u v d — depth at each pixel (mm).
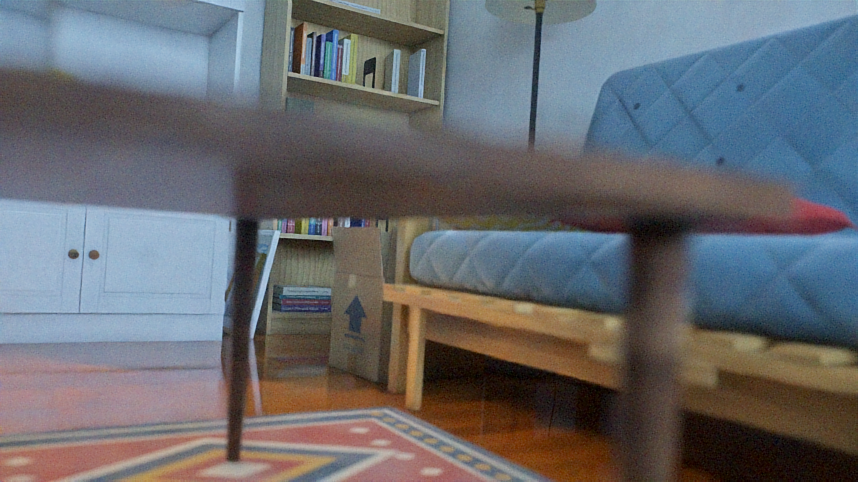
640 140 1980
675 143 1869
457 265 1656
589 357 1327
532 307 1413
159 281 2533
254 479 1139
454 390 1995
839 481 1351
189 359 2220
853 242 922
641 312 446
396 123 289
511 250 1492
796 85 1631
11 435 1291
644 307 444
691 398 1131
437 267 1730
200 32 2973
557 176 336
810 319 941
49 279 2347
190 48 2993
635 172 364
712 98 1823
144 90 237
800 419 979
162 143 241
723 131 1753
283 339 2804
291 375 2063
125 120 234
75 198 799
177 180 410
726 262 1054
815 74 1601
